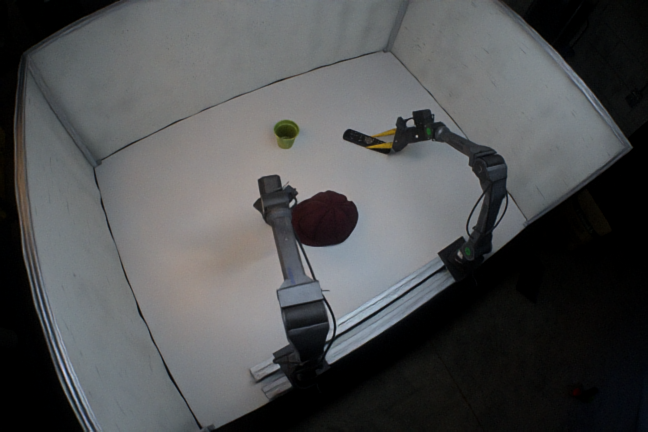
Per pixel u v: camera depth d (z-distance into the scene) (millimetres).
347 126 1398
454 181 1377
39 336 1582
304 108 1403
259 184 869
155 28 867
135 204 1141
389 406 1811
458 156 1431
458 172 1398
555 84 959
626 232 2629
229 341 1025
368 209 1269
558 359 2045
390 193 1308
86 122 985
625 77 1506
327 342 1071
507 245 2329
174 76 1088
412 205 1303
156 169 1205
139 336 880
